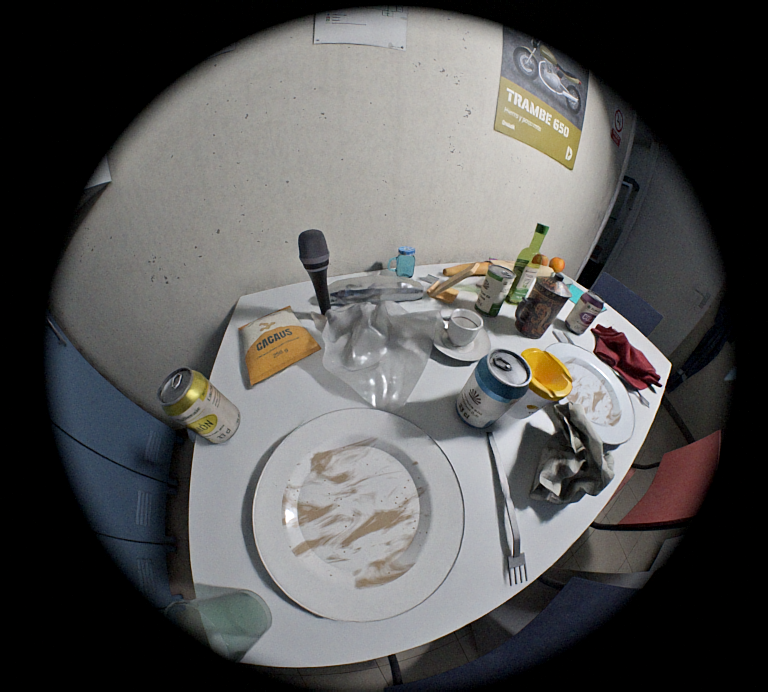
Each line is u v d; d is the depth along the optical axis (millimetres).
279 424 256
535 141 390
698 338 597
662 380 308
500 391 187
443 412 279
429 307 465
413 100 282
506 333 409
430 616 109
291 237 451
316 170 357
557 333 416
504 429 258
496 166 449
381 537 167
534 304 357
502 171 465
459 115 323
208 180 272
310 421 241
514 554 142
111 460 319
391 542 163
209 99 142
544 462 202
